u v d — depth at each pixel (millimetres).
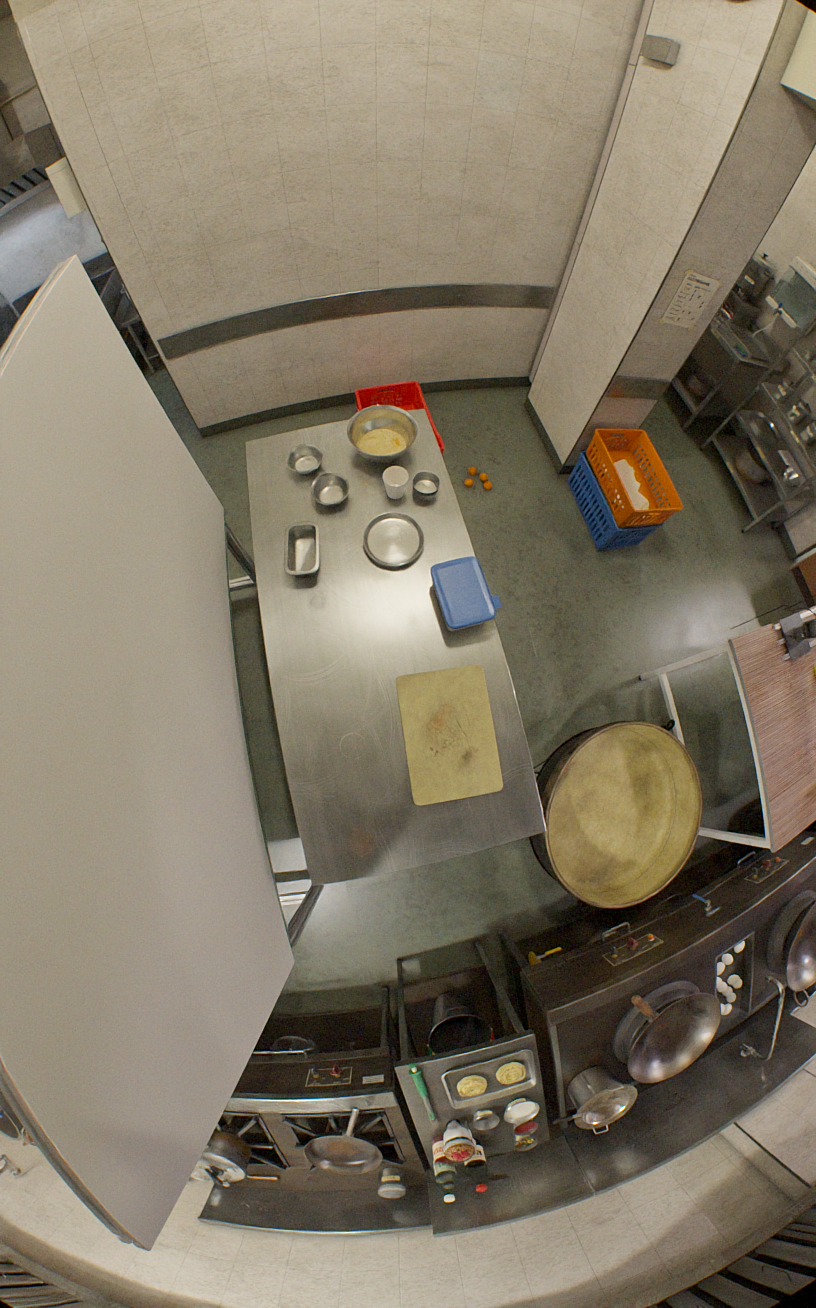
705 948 1008
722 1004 972
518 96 661
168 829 667
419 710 1159
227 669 1220
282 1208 593
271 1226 484
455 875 1881
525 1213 447
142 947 463
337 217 1264
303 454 1363
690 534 2354
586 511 2291
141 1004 396
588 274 1401
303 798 1111
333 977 1737
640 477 2104
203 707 979
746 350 1779
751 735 1312
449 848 1081
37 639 432
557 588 2239
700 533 2360
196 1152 283
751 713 1295
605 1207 413
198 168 845
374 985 1728
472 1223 451
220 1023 559
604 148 849
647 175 739
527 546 2297
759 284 1491
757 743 1270
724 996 1000
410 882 1872
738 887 1234
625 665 2137
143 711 688
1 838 294
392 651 1212
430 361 2298
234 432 2493
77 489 548
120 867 492
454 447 2459
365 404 2445
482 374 2467
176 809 719
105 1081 249
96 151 569
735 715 2065
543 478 2416
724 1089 648
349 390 2426
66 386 493
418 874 1882
